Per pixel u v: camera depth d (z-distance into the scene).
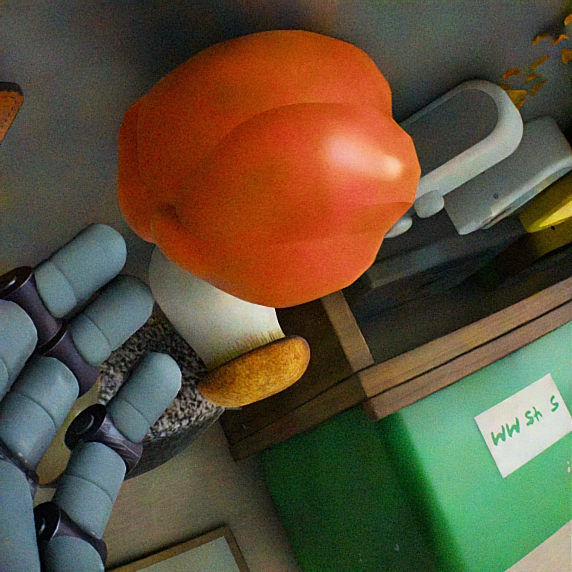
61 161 0.201
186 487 0.634
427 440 0.418
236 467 0.661
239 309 0.271
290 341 0.272
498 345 0.440
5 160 0.185
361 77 0.172
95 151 0.205
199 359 0.308
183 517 0.619
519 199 0.382
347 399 0.412
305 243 0.155
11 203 0.209
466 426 0.433
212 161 0.146
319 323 0.421
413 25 0.213
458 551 0.388
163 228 0.154
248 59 0.149
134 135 0.160
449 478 0.410
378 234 0.180
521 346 0.448
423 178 0.277
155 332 0.303
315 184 0.144
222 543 0.608
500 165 0.375
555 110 0.363
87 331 0.146
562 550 0.749
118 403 0.150
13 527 0.099
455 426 0.430
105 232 0.139
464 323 0.840
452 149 0.271
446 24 0.220
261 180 0.142
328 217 0.150
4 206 0.209
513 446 0.437
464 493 0.408
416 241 0.532
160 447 0.291
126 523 0.597
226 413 0.636
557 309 0.475
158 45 0.169
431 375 0.411
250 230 0.148
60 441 0.296
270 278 0.159
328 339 0.416
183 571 0.582
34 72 0.155
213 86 0.145
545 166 0.351
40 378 0.134
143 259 0.313
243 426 0.603
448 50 0.240
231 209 0.144
